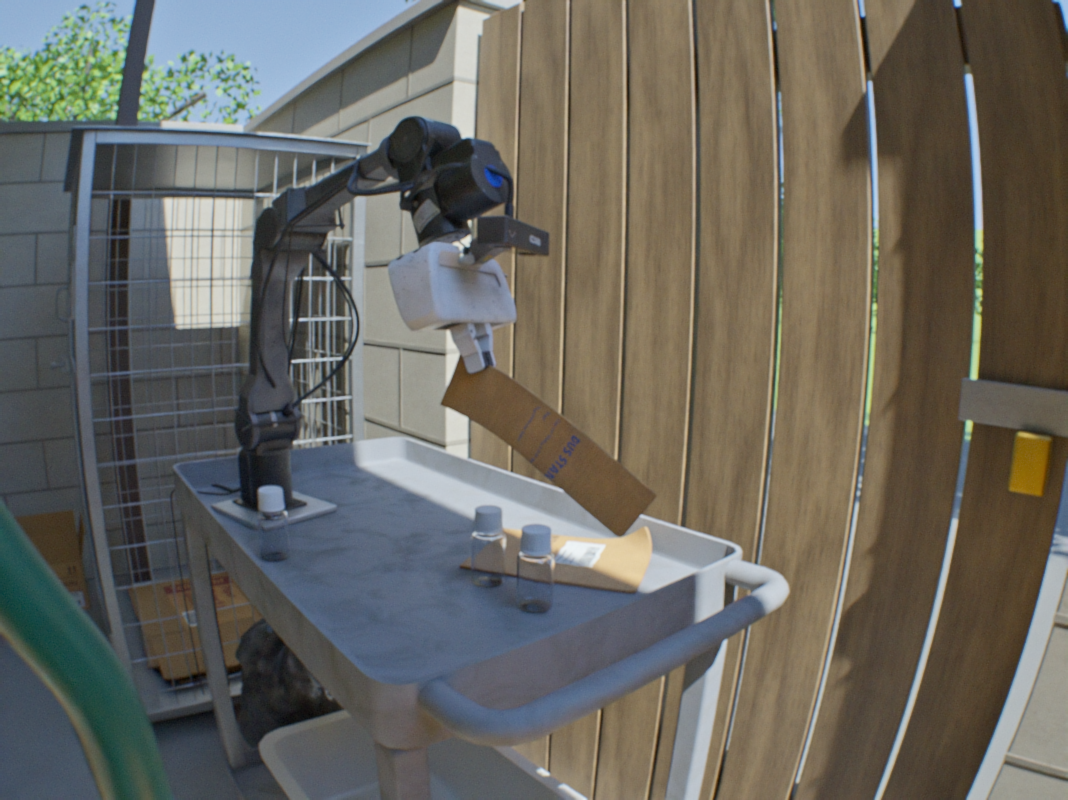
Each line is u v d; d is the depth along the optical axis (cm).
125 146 135.3
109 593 130.8
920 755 74.0
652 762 114.1
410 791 47.6
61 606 13.8
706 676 74.4
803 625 89.7
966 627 70.3
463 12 134.2
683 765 77.4
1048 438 59.4
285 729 105.6
